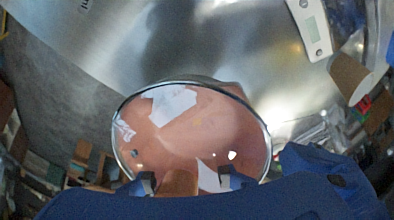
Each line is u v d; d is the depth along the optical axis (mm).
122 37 190
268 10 172
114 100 1342
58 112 1388
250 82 276
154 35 195
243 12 177
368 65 255
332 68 223
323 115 415
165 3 162
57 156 2589
